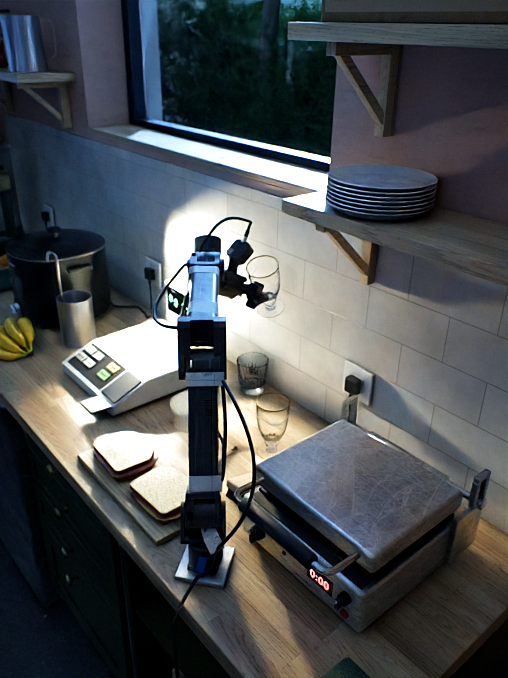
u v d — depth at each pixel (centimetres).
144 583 149.9
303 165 160.3
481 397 117.4
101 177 213.9
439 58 105.5
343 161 128.5
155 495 123.3
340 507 103.5
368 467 113.0
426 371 126.0
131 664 161.3
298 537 106.0
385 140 118.9
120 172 202.3
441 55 105.1
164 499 122.3
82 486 132.4
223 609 105.2
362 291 133.6
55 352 185.7
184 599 105.8
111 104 215.0
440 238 96.4
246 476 129.5
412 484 109.0
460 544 111.3
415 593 108.8
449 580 111.4
